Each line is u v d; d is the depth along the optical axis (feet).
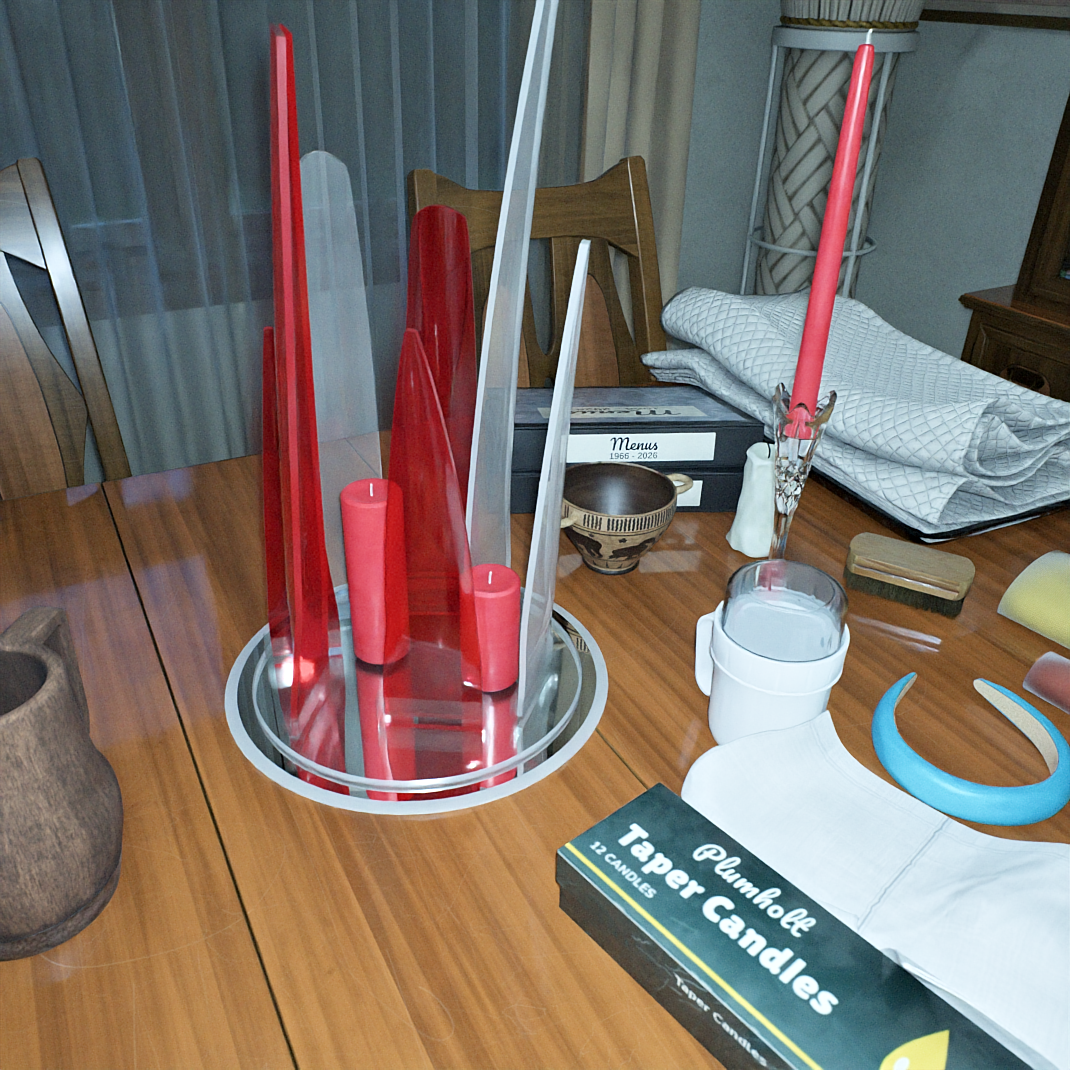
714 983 1.782
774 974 1.801
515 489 3.606
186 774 2.448
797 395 2.687
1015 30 7.650
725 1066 1.826
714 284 8.779
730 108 8.015
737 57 7.829
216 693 2.724
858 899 2.145
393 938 2.055
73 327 4.358
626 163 4.616
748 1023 1.718
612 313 4.798
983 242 8.317
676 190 6.854
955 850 2.285
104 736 2.559
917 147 8.649
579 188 4.554
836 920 1.907
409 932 2.069
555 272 4.617
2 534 3.430
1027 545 3.562
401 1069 1.812
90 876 1.977
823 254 2.493
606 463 3.413
